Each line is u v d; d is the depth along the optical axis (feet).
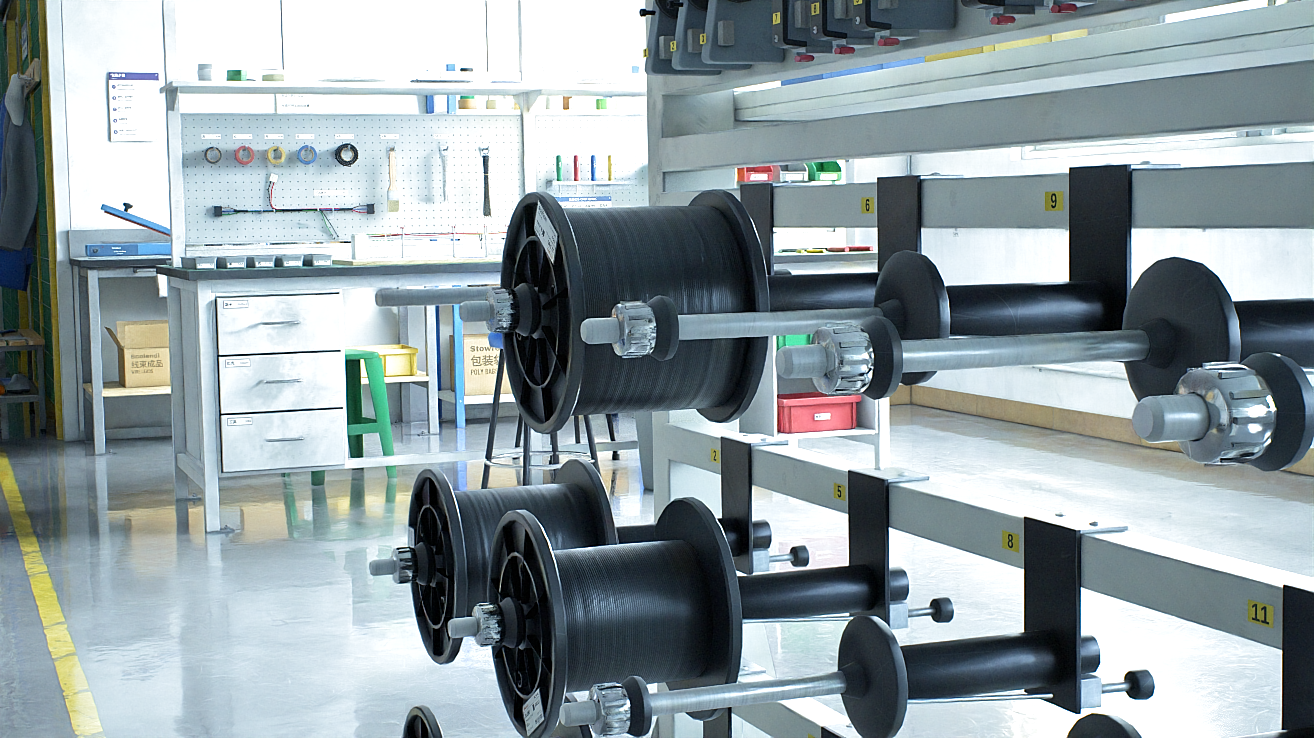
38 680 12.738
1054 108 4.449
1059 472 21.865
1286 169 3.702
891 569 5.443
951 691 4.388
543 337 4.785
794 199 5.802
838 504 5.613
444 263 19.288
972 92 5.585
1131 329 3.300
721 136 6.309
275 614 14.740
